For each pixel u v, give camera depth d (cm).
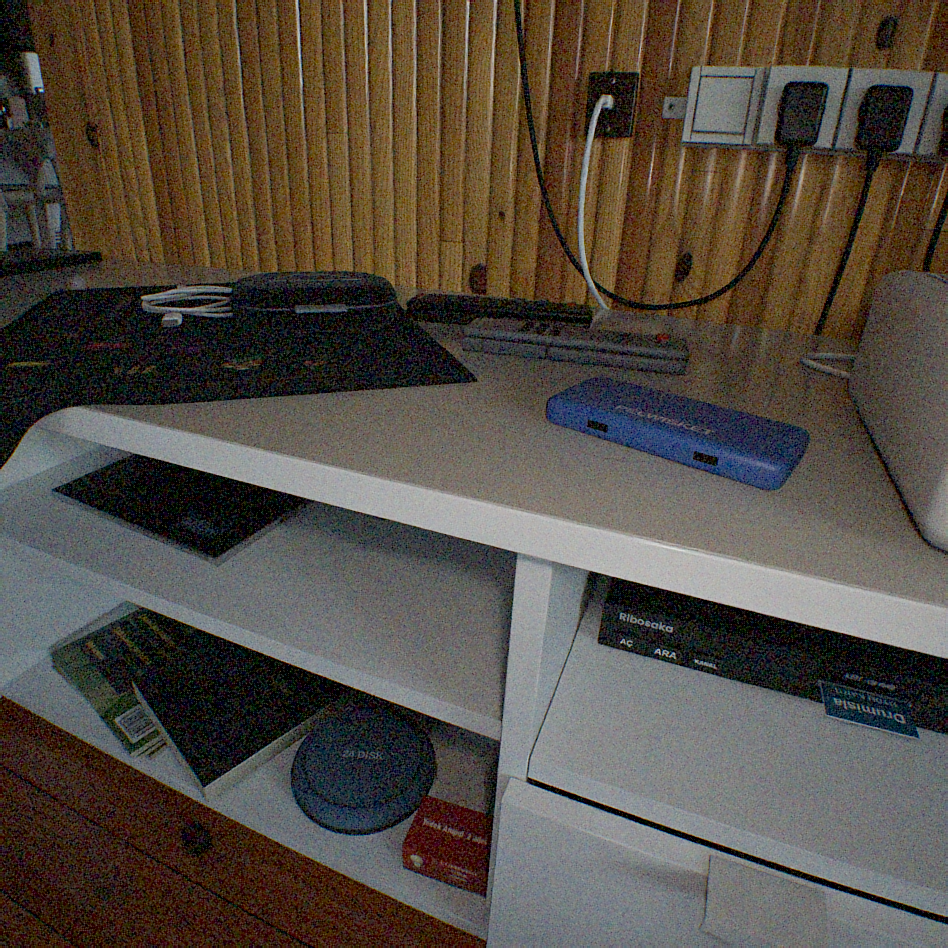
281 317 47.0
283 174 77.8
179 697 58.3
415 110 68.4
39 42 82.5
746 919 28.1
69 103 85.0
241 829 55.6
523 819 34.1
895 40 49.7
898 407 27.5
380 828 50.2
